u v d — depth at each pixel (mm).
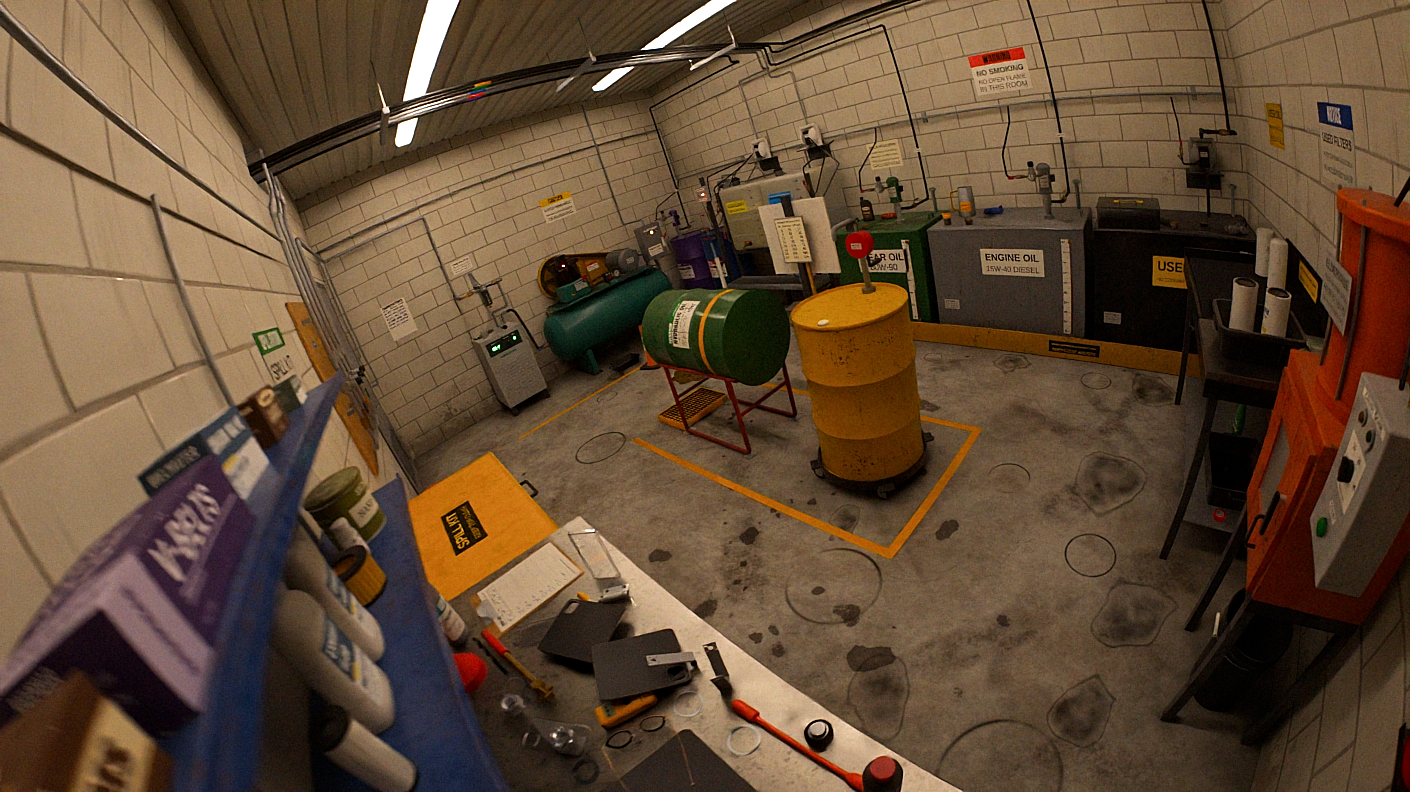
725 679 745
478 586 1275
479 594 1234
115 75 367
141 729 77
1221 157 1610
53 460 185
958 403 2767
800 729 664
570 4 2519
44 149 180
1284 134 772
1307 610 313
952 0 2681
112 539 163
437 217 4726
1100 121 2313
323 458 1401
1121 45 1856
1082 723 908
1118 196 2474
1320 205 576
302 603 397
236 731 102
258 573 207
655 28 3550
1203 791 412
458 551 1714
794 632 1777
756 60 4489
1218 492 1035
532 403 5313
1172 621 979
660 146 6276
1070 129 2547
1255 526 557
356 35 1706
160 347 523
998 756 978
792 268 2821
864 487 2275
